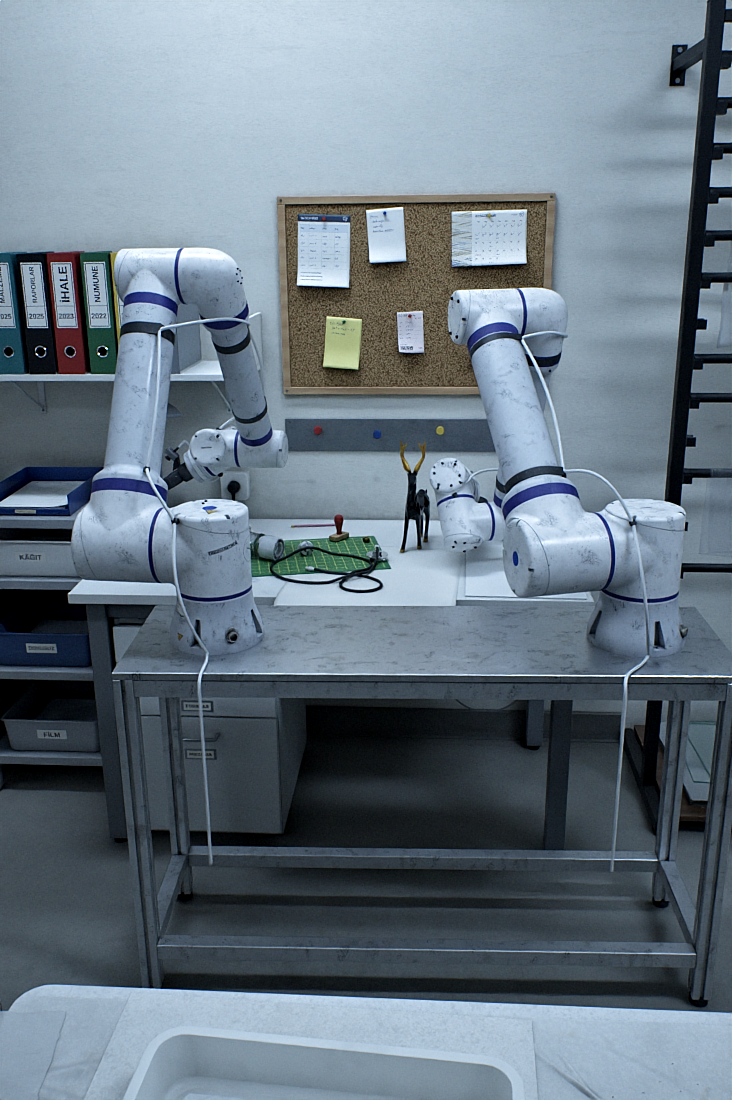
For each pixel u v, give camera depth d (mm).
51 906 2499
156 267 2153
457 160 2763
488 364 2140
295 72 2722
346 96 2732
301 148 2781
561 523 1930
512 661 1984
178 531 1993
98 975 2265
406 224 2814
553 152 2739
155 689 1964
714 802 1995
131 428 2080
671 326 2860
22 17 2727
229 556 2000
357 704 3304
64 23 2724
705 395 2561
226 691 1960
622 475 3004
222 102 2758
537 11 2635
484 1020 1132
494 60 2679
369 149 2770
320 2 2665
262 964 2293
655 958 2118
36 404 3062
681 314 2516
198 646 2038
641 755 3078
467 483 2590
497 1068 1000
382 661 1991
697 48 2401
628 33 2637
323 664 1981
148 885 2106
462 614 2228
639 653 1994
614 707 3242
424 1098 1017
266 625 2179
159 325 2131
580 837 2755
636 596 1981
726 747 1955
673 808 2380
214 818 2707
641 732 3185
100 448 3091
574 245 2810
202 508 2033
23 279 2652
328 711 3306
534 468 2005
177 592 1939
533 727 3184
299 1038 1039
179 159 2812
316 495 3090
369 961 2148
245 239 2867
